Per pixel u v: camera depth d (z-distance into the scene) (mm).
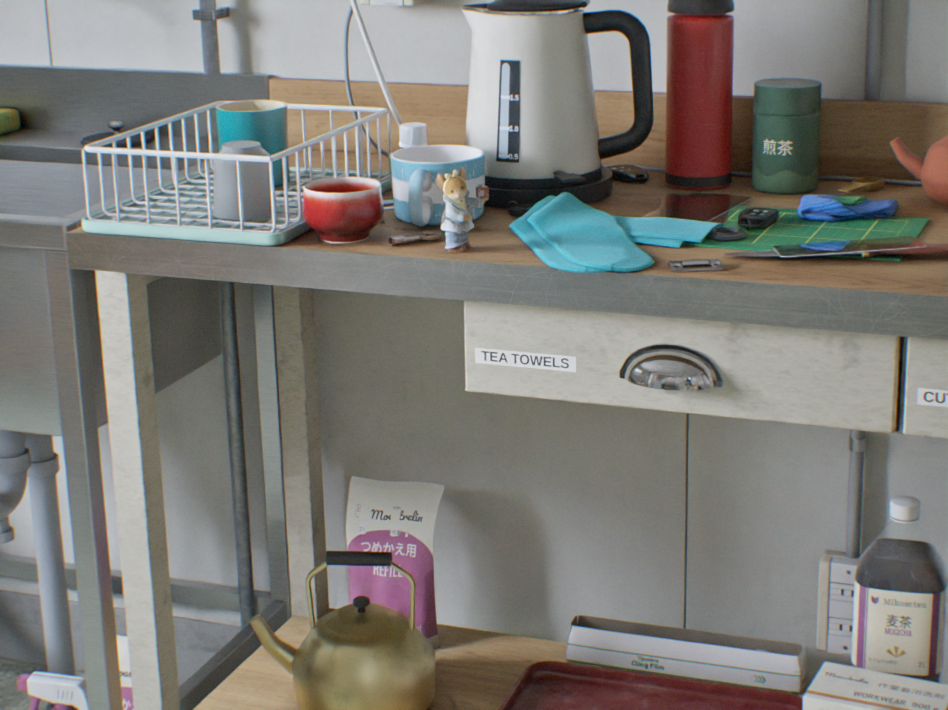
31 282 2015
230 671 2419
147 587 2055
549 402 2367
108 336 1975
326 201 1818
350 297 2426
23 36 2489
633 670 2320
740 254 1749
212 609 2656
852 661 2095
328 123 2311
